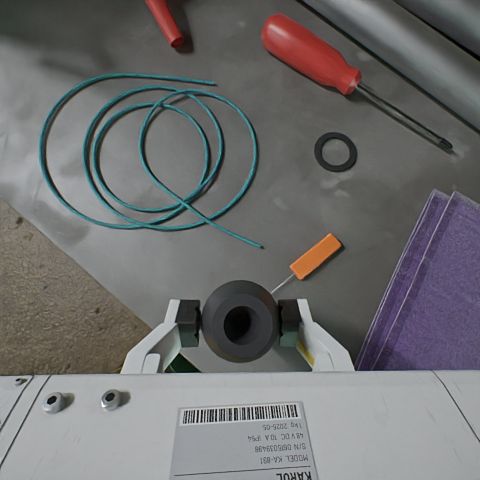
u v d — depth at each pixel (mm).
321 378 104
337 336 228
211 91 265
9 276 1050
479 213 239
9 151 247
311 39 249
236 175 251
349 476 80
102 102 259
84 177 245
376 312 233
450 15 263
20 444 85
